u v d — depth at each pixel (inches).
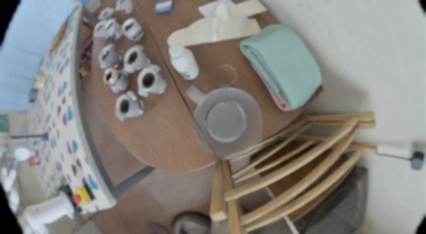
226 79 14.69
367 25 4.63
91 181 11.07
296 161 9.72
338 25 7.96
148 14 15.16
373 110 8.11
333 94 14.31
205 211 42.43
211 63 14.76
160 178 42.98
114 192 13.20
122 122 14.61
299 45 11.14
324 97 16.51
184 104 14.62
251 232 30.35
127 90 14.75
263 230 38.39
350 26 6.62
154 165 14.41
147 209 42.42
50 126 11.39
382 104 6.54
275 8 14.87
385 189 5.87
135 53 12.45
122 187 15.31
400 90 3.63
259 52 11.27
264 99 14.59
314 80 11.38
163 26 15.02
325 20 9.13
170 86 14.70
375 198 7.74
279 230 34.13
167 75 14.75
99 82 14.88
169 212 42.40
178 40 14.78
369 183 9.75
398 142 4.55
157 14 15.13
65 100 11.52
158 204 42.55
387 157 6.34
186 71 12.10
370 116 7.59
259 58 11.69
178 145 14.48
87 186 10.57
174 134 14.52
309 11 10.25
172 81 14.73
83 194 9.10
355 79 9.48
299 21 12.82
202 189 42.80
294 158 24.78
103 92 14.81
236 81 14.67
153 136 14.53
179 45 9.45
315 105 19.63
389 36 2.81
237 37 14.81
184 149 14.46
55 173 11.02
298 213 11.98
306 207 12.02
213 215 7.24
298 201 9.47
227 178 19.52
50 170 11.02
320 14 9.17
